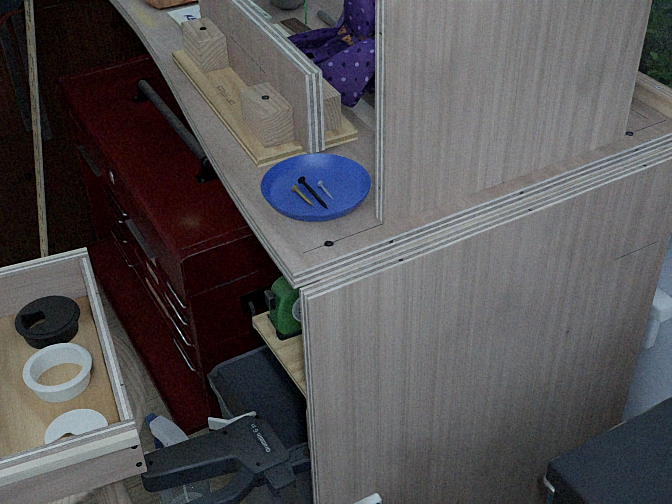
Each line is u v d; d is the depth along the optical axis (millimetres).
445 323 848
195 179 1446
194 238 1322
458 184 799
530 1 722
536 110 797
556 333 957
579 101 819
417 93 715
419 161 758
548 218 838
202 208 1382
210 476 997
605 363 1048
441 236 799
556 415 1058
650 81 934
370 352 815
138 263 1801
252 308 1398
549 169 844
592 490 720
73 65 1788
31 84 1583
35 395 912
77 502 838
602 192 859
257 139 878
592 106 833
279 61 849
